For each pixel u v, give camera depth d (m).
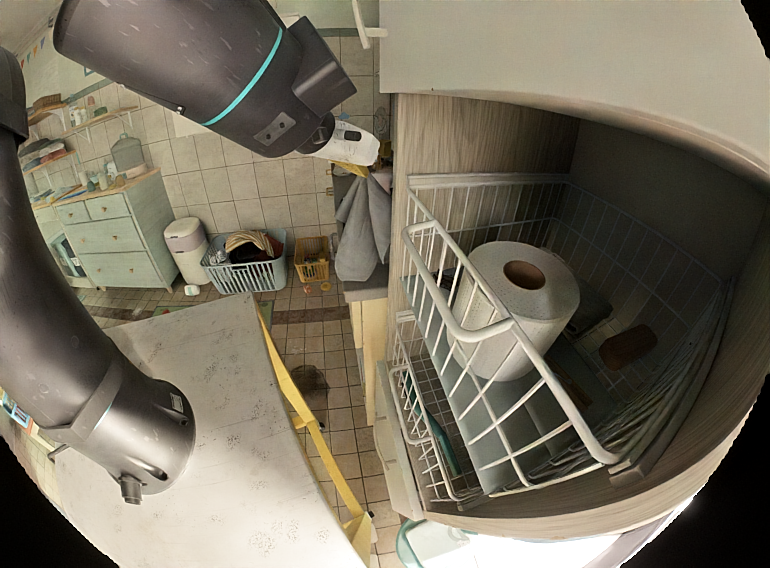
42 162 0.815
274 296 1.458
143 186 1.158
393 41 0.178
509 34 0.059
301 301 1.433
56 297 0.079
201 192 1.487
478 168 0.299
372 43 1.267
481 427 0.149
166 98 0.103
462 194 0.313
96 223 0.999
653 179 0.183
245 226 1.669
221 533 0.080
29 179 0.884
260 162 1.486
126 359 0.146
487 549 0.279
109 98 1.012
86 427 0.059
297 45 0.146
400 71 0.172
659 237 0.179
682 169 0.140
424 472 0.239
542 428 0.134
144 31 0.063
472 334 0.105
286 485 0.142
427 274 0.148
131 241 1.113
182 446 0.143
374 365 0.532
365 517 0.329
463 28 0.082
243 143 0.171
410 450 0.301
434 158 0.283
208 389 0.223
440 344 0.233
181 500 0.096
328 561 0.076
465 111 0.261
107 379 0.100
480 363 0.185
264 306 1.370
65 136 0.977
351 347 1.150
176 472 0.118
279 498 0.129
